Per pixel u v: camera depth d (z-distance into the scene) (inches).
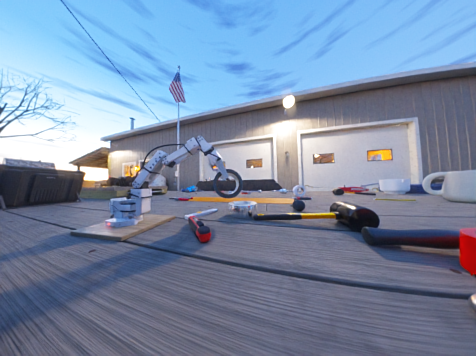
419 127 112.93
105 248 8.66
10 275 5.55
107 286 5.29
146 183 14.33
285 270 6.28
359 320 3.73
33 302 4.28
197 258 7.83
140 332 3.56
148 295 4.89
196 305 4.48
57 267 6.42
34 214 19.08
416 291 4.61
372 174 128.95
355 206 11.00
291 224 13.39
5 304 4.05
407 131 120.12
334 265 6.49
